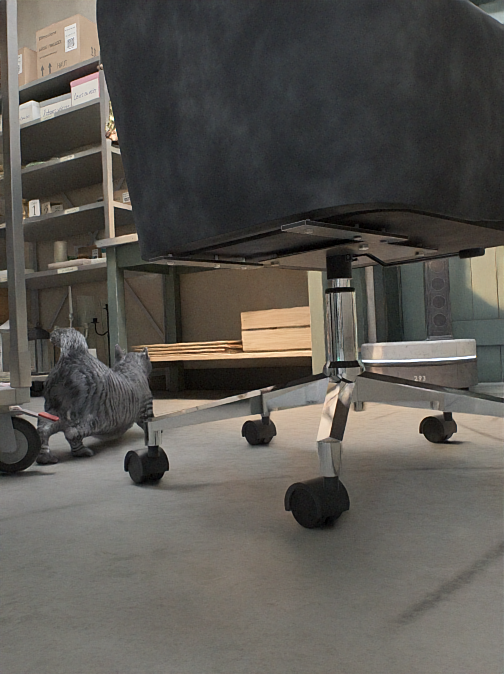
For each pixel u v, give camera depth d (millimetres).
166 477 1227
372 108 804
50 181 3921
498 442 1433
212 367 3628
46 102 3668
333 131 816
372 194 819
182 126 1008
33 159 4319
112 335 3210
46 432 1436
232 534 835
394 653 493
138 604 615
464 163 897
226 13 889
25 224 3742
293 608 590
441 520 849
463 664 470
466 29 873
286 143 854
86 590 657
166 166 1058
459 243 1222
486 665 466
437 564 685
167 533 852
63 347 1546
